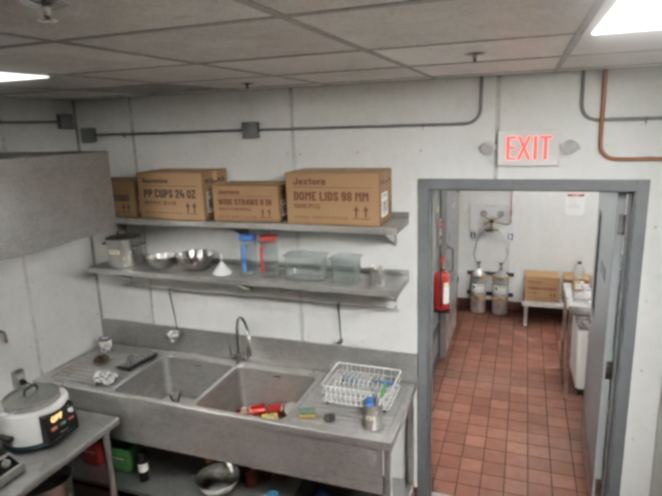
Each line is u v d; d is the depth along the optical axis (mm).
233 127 3424
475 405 4772
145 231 3843
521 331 6371
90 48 1423
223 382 3505
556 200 6589
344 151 3209
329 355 3514
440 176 3048
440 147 3013
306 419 3000
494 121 2886
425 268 3184
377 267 3094
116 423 3310
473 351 5871
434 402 4842
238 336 3668
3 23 1060
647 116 2641
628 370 2920
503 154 2863
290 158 3337
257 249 3561
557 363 5520
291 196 3061
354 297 3396
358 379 3327
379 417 2850
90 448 3736
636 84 2627
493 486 3713
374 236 3262
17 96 3196
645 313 2839
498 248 6954
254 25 1180
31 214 2478
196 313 3848
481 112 2879
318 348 3531
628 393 2946
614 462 3055
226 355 3799
